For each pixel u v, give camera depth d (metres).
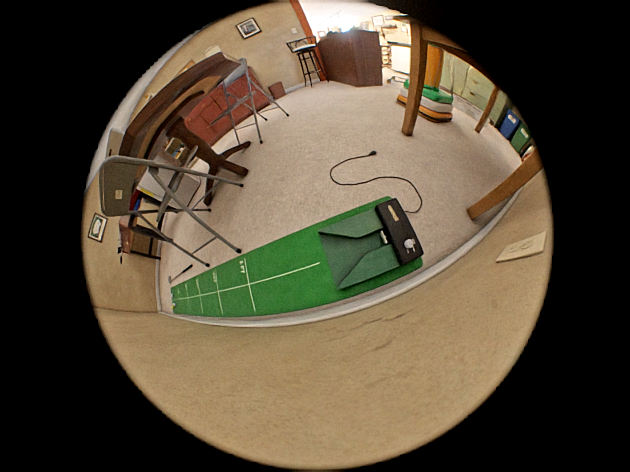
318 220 0.555
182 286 0.764
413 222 0.440
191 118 0.887
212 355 0.154
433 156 0.476
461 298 0.116
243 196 0.751
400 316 0.196
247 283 0.562
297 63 0.933
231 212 0.746
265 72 0.957
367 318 0.261
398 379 0.059
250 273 0.571
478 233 0.303
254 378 0.102
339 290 0.449
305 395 0.071
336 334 0.231
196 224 0.896
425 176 0.468
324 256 0.500
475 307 0.073
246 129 1.217
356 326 0.240
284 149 0.778
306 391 0.078
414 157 0.508
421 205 0.441
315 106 0.924
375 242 0.450
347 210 0.532
